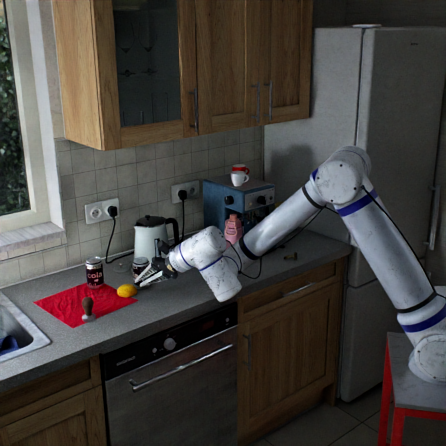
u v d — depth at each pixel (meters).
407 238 2.857
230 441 2.435
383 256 1.687
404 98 2.552
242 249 2.047
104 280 2.288
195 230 2.798
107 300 2.121
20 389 1.755
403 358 2.042
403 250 1.690
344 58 2.448
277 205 2.772
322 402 2.953
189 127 2.225
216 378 2.283
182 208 2.713
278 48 2.433
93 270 2.178
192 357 2.168
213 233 1.946
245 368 2.401
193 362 2.095
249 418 2.506
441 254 2.975
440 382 1.886
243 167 2.515
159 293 2.172
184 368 2.070
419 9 2.786
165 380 2.108
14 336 2.034
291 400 2.669
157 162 2.559
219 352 2.168
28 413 1.785
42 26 2.101
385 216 1.688
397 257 1.682
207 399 2.279
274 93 2.481
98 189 2.401
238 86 2.343
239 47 2.297
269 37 2.375
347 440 2.684
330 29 2.473
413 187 2.778
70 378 1.863
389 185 2.642
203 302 2.098
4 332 2.117
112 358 1.922
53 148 2.249
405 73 2.511
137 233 2.284
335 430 2.750
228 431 2.410
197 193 2.735
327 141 2.619
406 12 2.843
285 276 2.360
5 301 2.120
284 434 2.728
